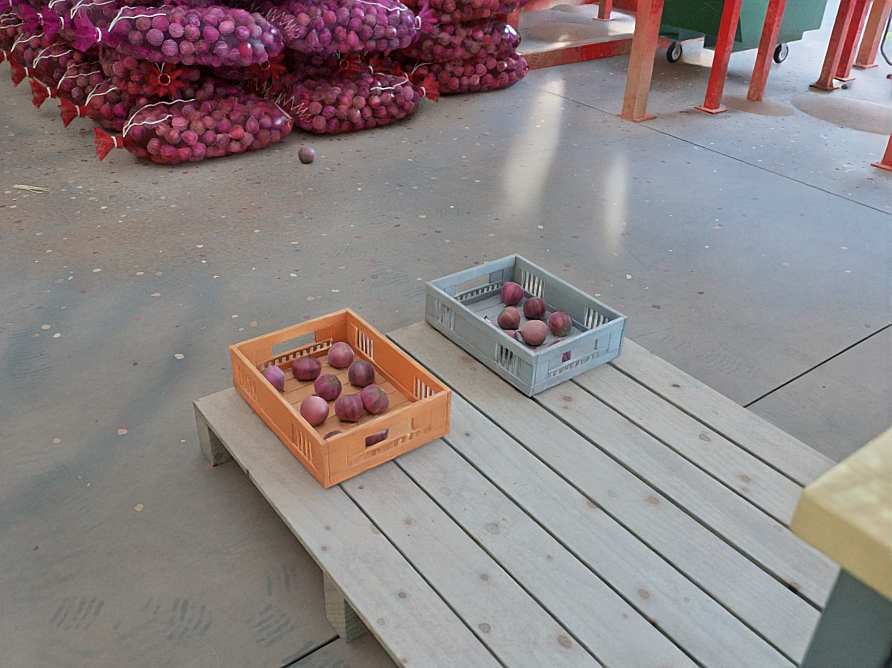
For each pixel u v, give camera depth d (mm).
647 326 2401
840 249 2901
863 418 2059
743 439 1741
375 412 1720
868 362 2280
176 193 3104
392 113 3794
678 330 2389
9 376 2075
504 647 1279
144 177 3227
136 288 2479
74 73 3807
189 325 2312
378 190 3203
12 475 1770
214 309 2391
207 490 1753
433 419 1653
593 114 4159
